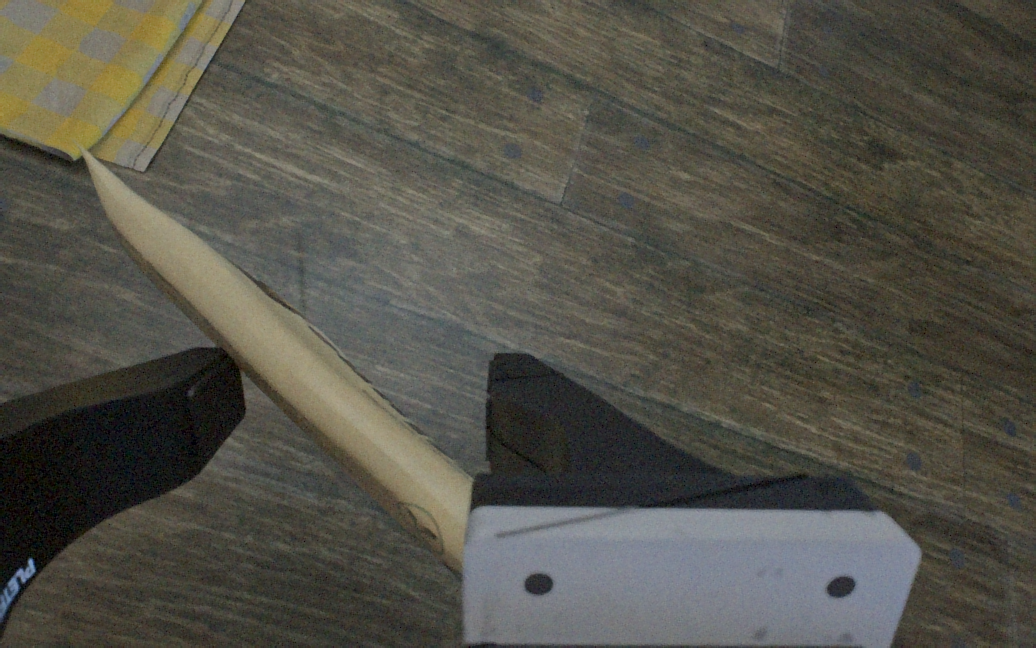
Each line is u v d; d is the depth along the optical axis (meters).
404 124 0.313
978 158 0.440
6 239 0.242
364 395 0.112
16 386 0.226
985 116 0.460
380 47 0.325
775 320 0.337
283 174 0.285
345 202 0.289
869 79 0.436
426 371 0.272
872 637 0.054
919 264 0.385
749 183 0.367
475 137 0.322
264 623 0.223
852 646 0.055
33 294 0.238
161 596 0.217
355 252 0.281
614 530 0.051
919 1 0.489
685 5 0.407
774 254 0.353
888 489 0.320
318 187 0.287
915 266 0.383
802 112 0.403
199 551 0.225
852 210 0.384
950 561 0.316
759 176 0.372
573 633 0.054
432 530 0.101
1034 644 0.313
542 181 0.325
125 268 0.251
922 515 0.320
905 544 0.051
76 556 0.214
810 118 0.403
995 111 0.466
